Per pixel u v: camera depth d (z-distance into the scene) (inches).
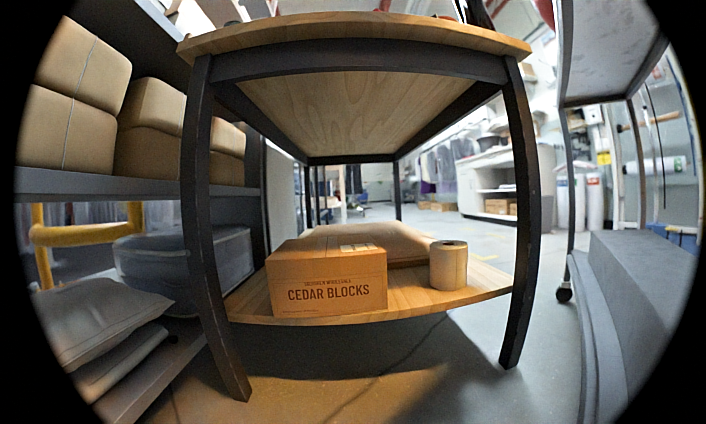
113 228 18.88
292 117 26.74
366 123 31.54
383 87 20.21
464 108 21.13
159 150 13.06
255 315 12.72
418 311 13.54
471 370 13.97
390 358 17.69
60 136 3.92
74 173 4.64
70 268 22.40
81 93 4.87
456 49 12.92
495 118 104.87
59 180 3.66
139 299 9.96
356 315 13.22
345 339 21.45
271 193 37.44
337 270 13.24
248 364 15.89
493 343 16.87
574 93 16.42
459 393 11.64
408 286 17.22
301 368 16.33
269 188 36.49
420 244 28.24
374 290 13.57
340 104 24.00
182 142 11.01
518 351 12.58
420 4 73.12
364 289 13.47
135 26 7.42
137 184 9.51
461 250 15.29
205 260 11.33
